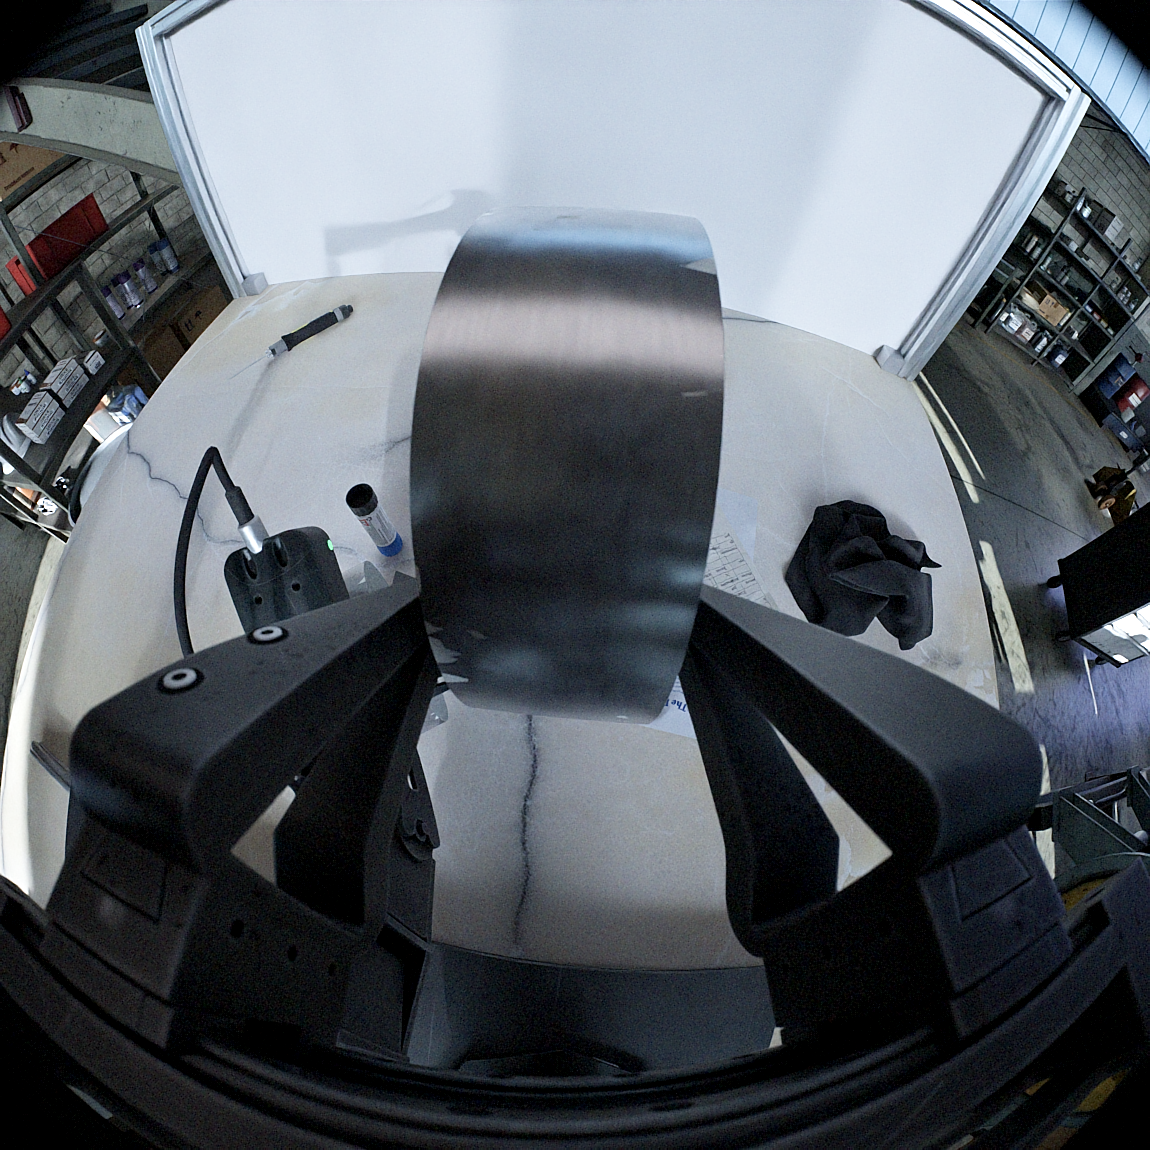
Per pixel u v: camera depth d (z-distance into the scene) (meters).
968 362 2.378
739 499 0.477
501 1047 0.221
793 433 0.533
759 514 0.472
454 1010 0.233
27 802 0.227
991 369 2.433
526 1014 0.237
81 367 0.787
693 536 0.057
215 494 0.438
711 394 0.053
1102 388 2.546
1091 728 1.215
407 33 0.254
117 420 1.035
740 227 0.510
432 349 0.054
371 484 0.454
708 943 0.290
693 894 0.310
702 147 0.406
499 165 0.466
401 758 0.067
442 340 0.054
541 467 0.056
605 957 0.283
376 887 0.054
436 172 0.474
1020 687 1.302
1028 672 1.333
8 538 1.215
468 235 0.059
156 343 1.313
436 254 0.618
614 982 0.254
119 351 0.872
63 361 0.706
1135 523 0.937
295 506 0.437
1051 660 1.365
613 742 0.363
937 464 0.549
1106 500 1.844
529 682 0.076
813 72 0.258
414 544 0.060
